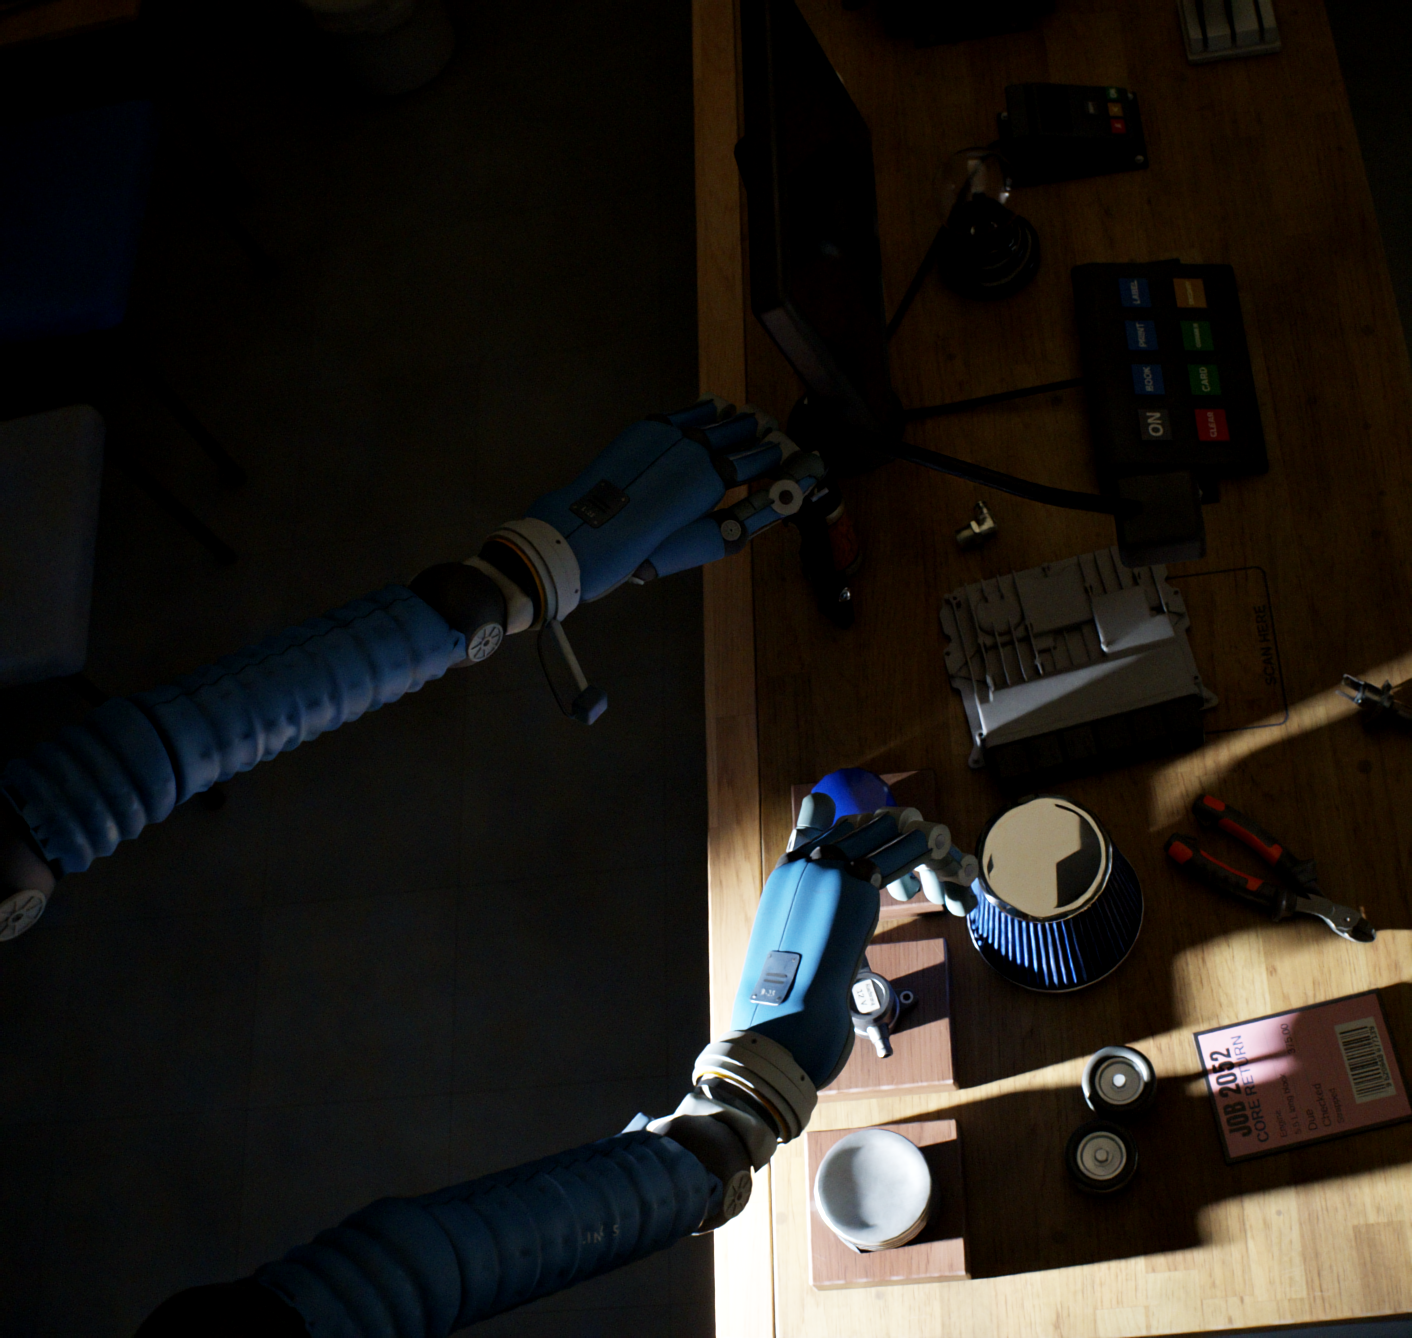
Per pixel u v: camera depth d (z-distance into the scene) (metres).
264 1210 2.803
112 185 3.092
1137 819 1.809
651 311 3.342
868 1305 1.675
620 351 3.320
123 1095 2.932
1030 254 2.080
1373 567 1.862
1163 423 1.932
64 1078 2.967
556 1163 1.298
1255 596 1.877
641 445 1.683
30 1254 2.854
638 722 3.009
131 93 3.885
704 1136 1.392
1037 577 1.930
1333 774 1.784
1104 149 2.116
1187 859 1.753
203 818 3.110
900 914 1.807
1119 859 1.682
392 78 3.661
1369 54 3.244
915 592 1.962
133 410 3.514
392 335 3.449
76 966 3.047
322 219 3.609
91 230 3.058
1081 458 1.985
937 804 1.836
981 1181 1.699
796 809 1.857
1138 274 2.019
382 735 3.101
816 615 1.976
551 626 1.635
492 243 3.489
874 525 2.006
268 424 3.426
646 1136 1.360
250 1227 2.797
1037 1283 1.651
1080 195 2.126
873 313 1.808
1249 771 1.804
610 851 2.926
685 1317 2.605
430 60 3.666
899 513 2.005
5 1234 2.876
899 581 1.972
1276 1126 1.658
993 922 1.688
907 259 2.140
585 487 1.672
